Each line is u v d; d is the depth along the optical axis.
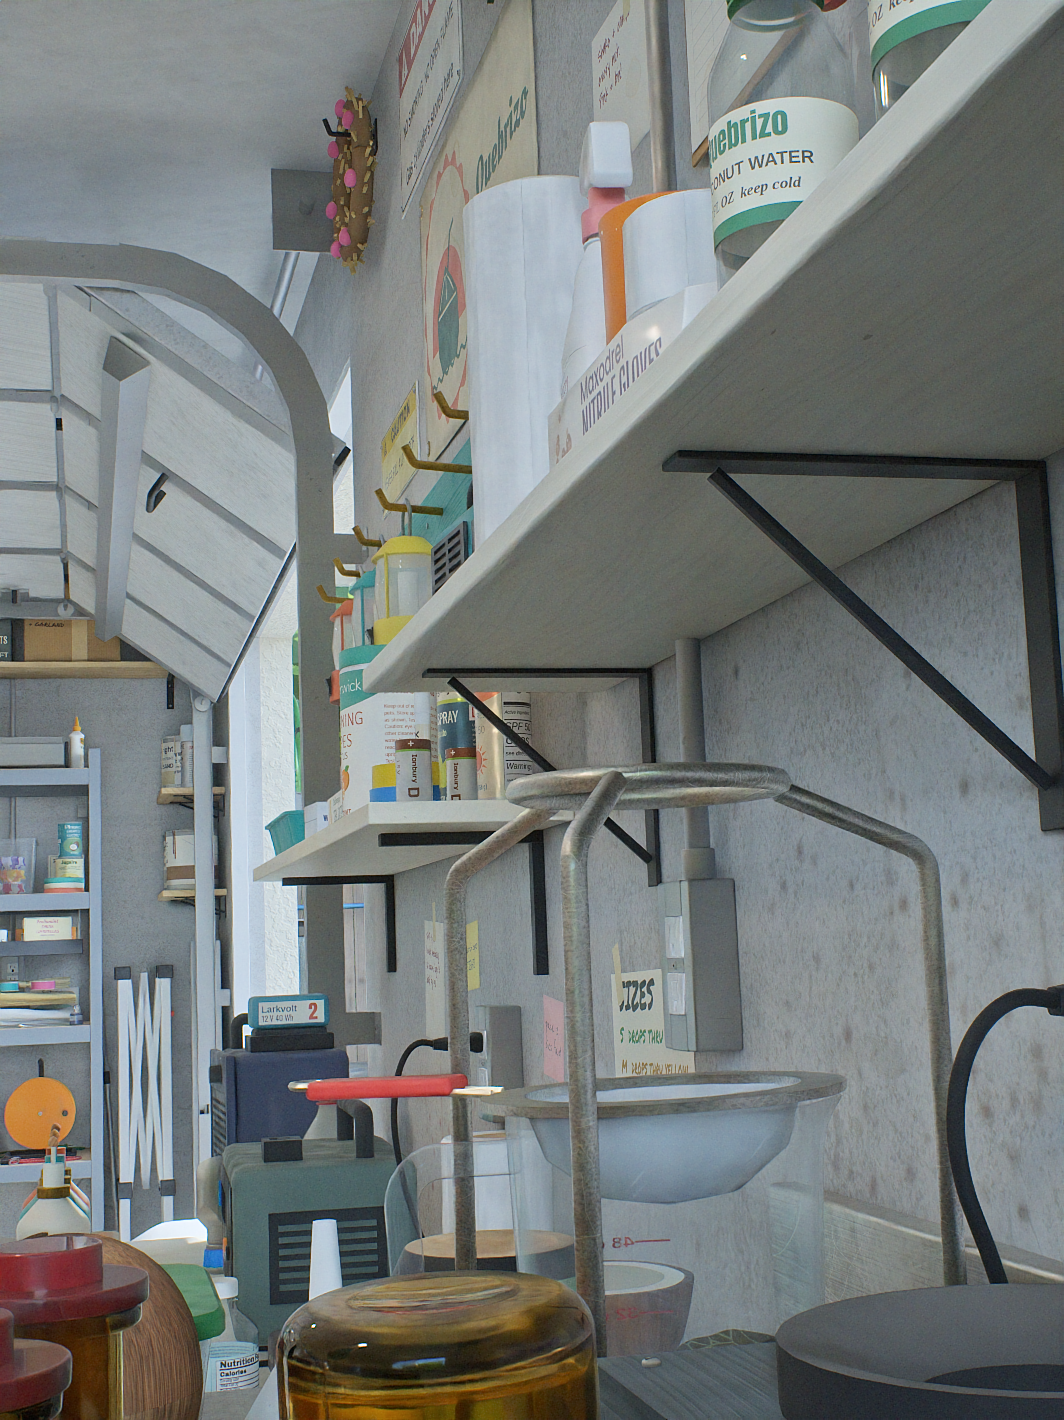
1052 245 0.584
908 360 0.695
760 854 1.215
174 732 6.169
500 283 1.233
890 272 0.602
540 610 1.179
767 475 0.859
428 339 2.339
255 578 3.977
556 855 1.740
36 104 2.802
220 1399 0.994
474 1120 2.115
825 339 0.667
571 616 1.204
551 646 1.321
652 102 1.362
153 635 5.292
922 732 0.979
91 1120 5.512
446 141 2.207
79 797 6.068
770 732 1.196
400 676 1.436
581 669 1.428
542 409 1.212
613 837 1.552
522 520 0.964
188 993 6.065
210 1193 2.327
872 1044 1.044
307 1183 1.880
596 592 1.126
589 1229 0.625
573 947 0.637
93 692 6.124
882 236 0.571
